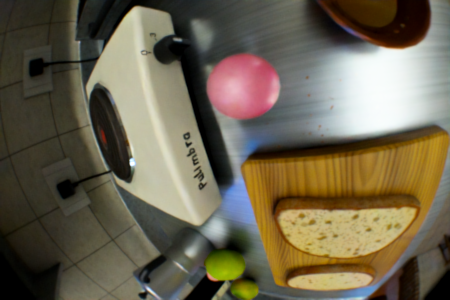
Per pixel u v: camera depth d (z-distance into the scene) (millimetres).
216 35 136
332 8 64
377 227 71
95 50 291
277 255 152
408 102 68
